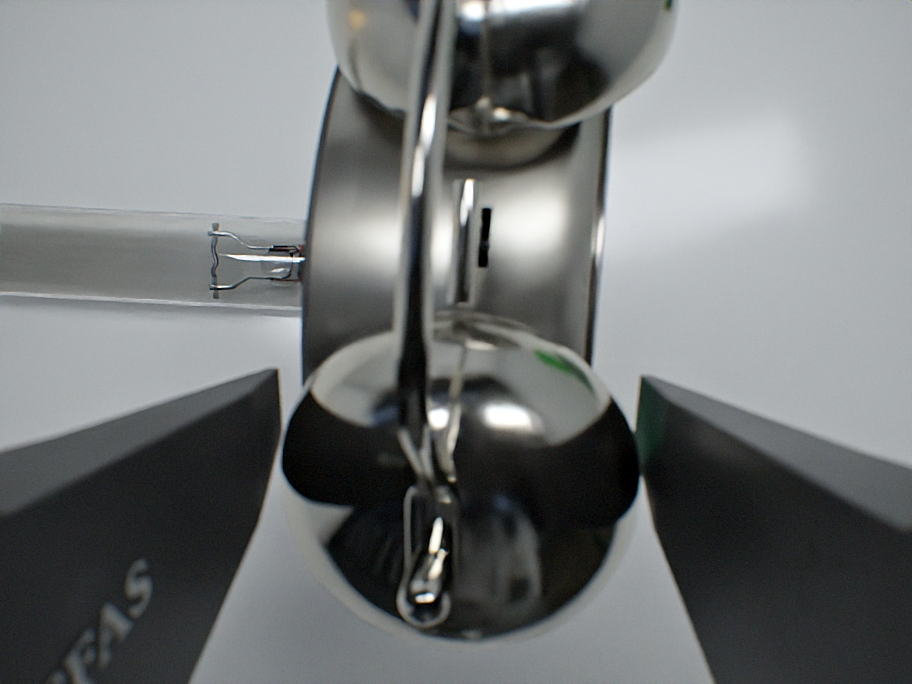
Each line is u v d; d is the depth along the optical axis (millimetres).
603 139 122
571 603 102
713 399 96
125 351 235
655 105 238
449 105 101
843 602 63
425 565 93
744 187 237
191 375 234
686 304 236
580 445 95
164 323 235
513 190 114
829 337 235
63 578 62
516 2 94
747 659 79
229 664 231
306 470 100
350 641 231
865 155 238
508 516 93
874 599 59
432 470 83
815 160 238
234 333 235
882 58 239
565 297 114
